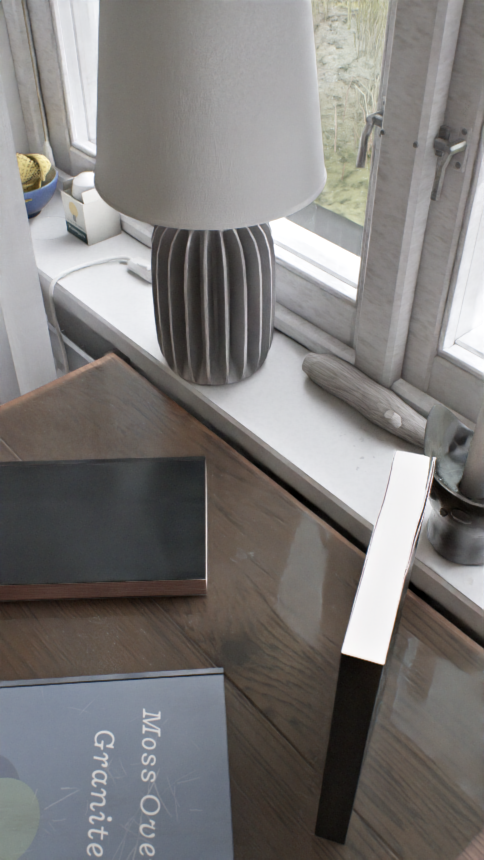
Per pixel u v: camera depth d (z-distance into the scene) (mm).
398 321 735
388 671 536
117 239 1050
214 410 803
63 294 966
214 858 463
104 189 677
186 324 763
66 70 1054
